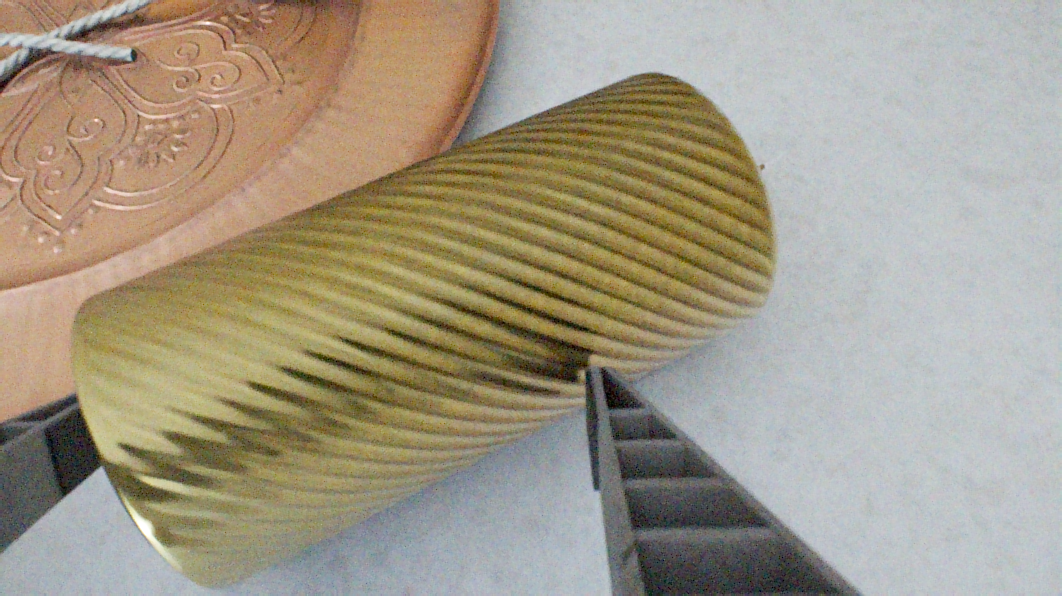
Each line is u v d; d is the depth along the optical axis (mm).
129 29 263
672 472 100
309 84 242
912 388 175
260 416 117
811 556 72
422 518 168
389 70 231
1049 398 171
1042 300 184
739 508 85
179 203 220
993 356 178
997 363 177
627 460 100
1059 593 150
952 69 227
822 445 170
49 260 213
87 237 216
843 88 226
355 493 129
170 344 118
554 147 136
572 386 138
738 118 222
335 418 120
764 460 169
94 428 112
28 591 165
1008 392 173
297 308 121
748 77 231
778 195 207
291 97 240
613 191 131
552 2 256
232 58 252
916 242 196
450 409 127
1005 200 201
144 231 215
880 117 219
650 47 241
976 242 194
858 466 167
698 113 138
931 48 232
